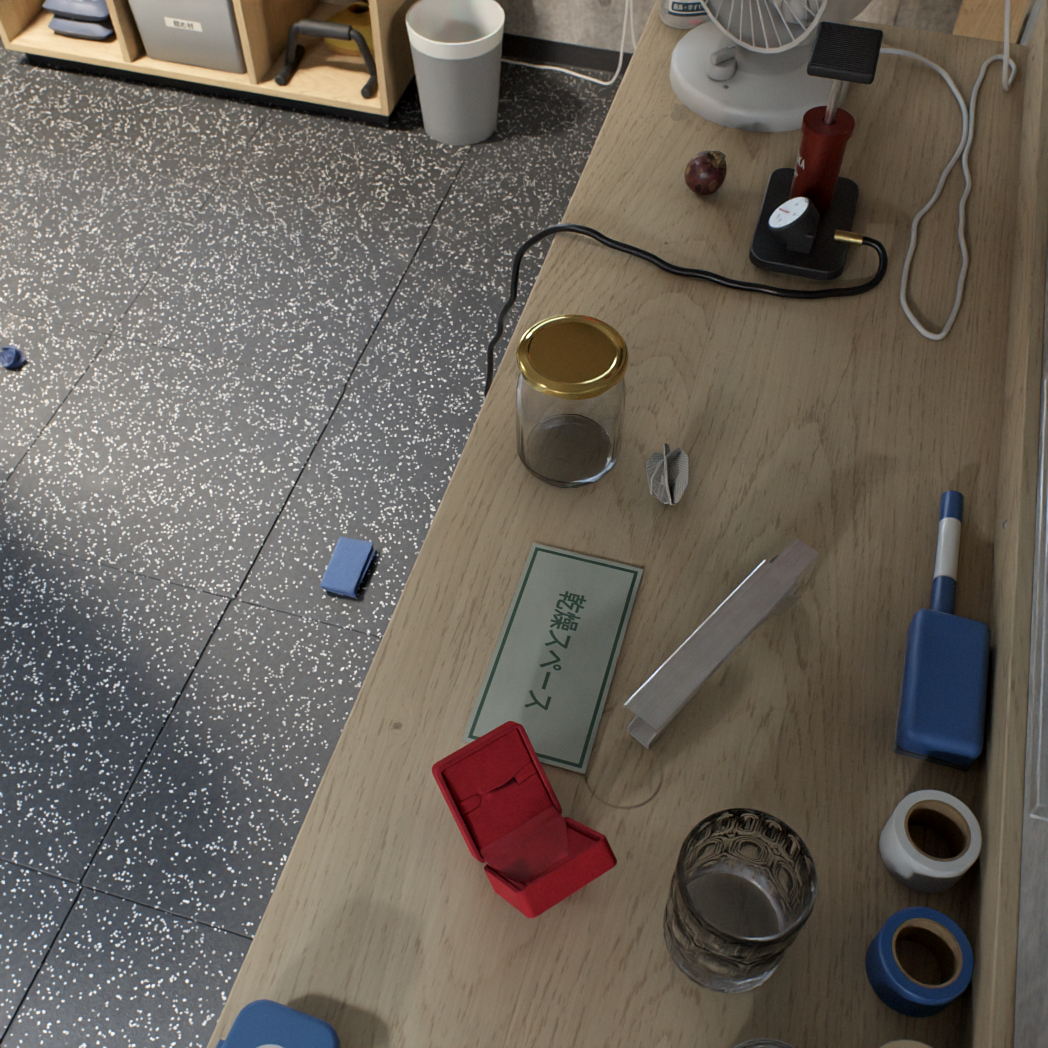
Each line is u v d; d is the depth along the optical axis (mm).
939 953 727
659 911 753
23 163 2633
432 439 2133
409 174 2602
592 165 1222
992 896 706
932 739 790
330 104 2671
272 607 1915
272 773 1739
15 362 2245
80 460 2107
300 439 2134
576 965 733
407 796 801
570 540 931
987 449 986
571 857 751
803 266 1102
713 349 1059
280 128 2708
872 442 991
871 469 973
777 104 1243
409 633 880
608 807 796
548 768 813
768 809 794
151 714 1799
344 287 2380
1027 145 1196
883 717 835
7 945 1589
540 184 2578
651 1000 720
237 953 1581
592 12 2729
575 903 756
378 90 2680
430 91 2565
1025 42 1463
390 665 863
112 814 1702
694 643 820
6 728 1786
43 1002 1544
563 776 809
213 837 1680
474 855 763
